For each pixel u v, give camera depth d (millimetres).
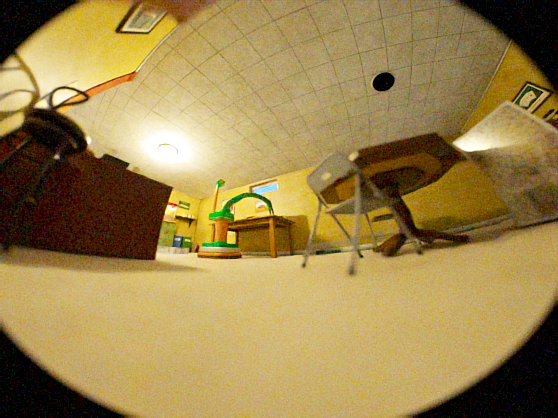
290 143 2326
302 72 1117
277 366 62
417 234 755
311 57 933
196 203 4458
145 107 1343
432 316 85
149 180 1074
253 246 2867
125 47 419
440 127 1587
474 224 1125
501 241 241
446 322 65
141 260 764
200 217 4236
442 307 94
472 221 1161
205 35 657
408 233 552
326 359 66
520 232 226
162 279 366
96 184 695
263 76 1171
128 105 1240
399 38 553
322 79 1188
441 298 115
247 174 3288
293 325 139
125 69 682
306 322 145
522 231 224
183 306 189
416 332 70
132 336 76
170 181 3385
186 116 1626
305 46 817
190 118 1671
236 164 2880
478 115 1030
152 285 285
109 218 729
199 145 2244
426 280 201
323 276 455
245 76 1160
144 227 933
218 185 2390
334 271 526
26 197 216
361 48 757
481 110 935
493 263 138
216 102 1475
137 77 921
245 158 2700
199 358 67
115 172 828
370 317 128
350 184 1080
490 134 383
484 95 752
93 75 444
